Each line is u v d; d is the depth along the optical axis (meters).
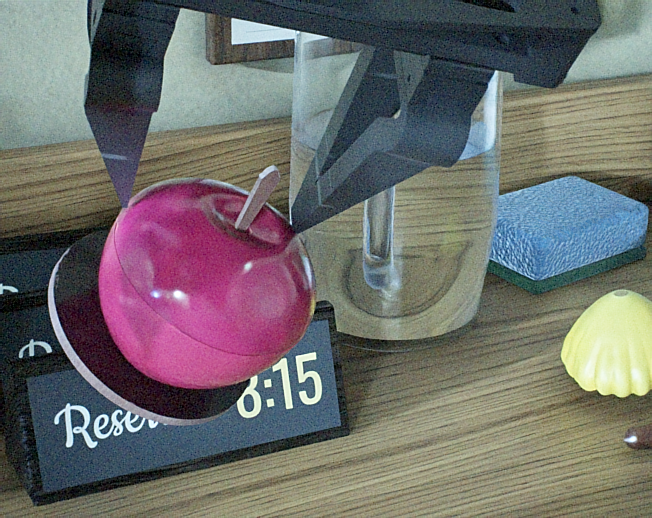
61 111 0.856
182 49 0.869
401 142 0.433
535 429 0.735
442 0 0.402
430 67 0.423
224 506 0.671
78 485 0.675
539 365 0.794
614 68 0.986
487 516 0.668
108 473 0.680
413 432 0.731
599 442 0.726
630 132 0.970
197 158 0.863
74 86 0.853
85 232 0.792
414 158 0.440
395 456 0.711
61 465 0.671
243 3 0.400
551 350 0.809
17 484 0.684
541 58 0.424
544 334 0.826
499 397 0.763
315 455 0.711
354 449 0.716
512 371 0.787
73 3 0.835
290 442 0.715
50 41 0.838
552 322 0.839
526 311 0.850
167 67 0.870
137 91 0.410
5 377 0.721
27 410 0.664
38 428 0.666
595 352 0.744
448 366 0.791
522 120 0.936
